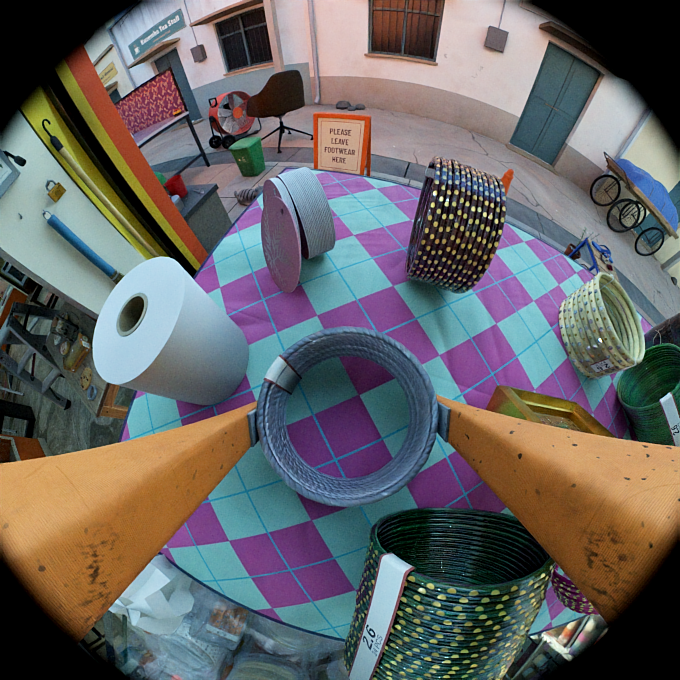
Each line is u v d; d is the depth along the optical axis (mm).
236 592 68
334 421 101
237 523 84
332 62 1939
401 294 122
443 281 93
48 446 904
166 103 1147
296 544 80
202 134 2677
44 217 262
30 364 1205
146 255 775
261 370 110
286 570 75
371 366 109
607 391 92
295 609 65
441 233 74
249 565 75
